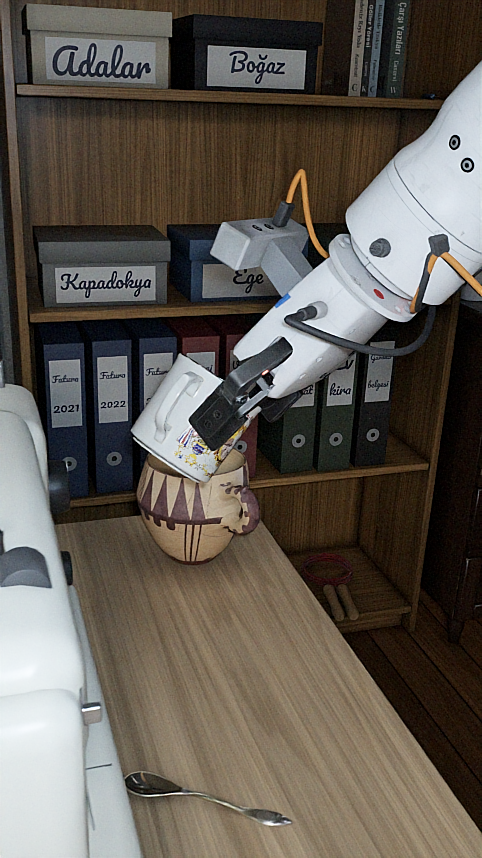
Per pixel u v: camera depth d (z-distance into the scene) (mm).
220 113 1771
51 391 1577
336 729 675
